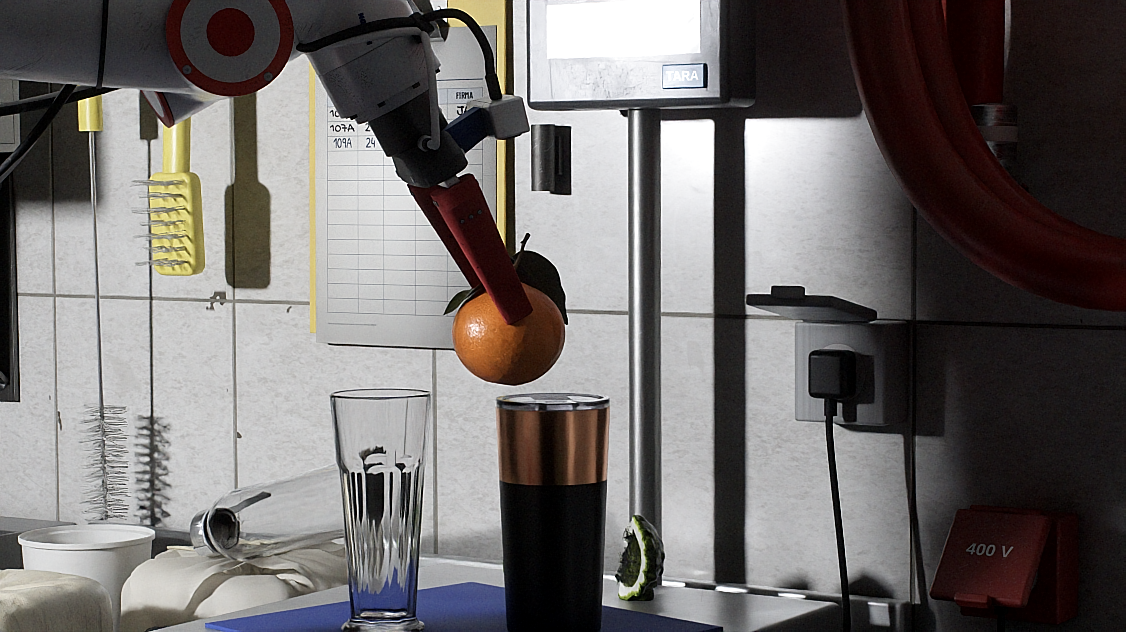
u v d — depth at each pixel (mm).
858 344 1985
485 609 1902
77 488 2532
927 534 2011
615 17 2021
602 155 2163
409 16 1643
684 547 2138
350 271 2307
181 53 1488
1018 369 1960
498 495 2243
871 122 1806
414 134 1659
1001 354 1967
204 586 2132
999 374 1969
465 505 2264
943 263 1991
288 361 2370
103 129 2486
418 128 1659
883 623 2008
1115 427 1919
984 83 1886
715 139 2100
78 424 2411
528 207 2209
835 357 1970
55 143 2524
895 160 1795
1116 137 1905
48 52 1478
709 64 1976
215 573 2215
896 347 1990
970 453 1986
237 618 1869
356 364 2325
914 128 1786
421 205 1735
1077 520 1933
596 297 2174
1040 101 1938
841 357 1968
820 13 2039
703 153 2107
